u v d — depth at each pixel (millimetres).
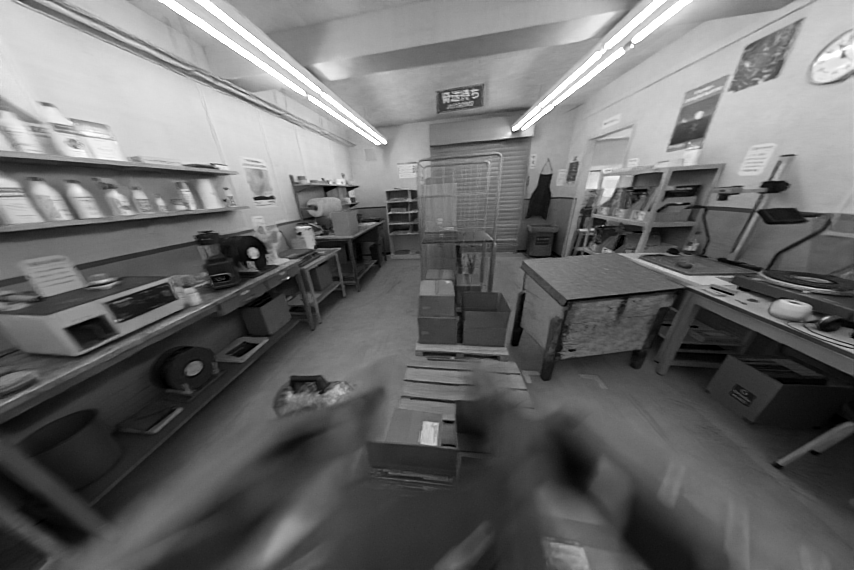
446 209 2749
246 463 59
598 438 64
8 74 1049
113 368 1387
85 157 1188
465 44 1687
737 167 1749
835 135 1309
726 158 1818
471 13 1560
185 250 1768
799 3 1430
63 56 1200
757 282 1276
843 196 1282
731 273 1560
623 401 1515
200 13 1126
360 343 2279
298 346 2293
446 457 805
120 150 1412
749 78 1680
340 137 3952
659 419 1388
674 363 1643
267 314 2173
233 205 2029
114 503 1155
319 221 3639
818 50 1371
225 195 1979
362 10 1623
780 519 962
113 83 1380
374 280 3921
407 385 1619
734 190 1507
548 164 4274
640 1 1421
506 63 2448
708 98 1944
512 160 4317
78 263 1253
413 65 1923
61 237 1197
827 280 1174
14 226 963
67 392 1219
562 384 1671
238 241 1748
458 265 2998
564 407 77
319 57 1792
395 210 4690
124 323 1073
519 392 1508
